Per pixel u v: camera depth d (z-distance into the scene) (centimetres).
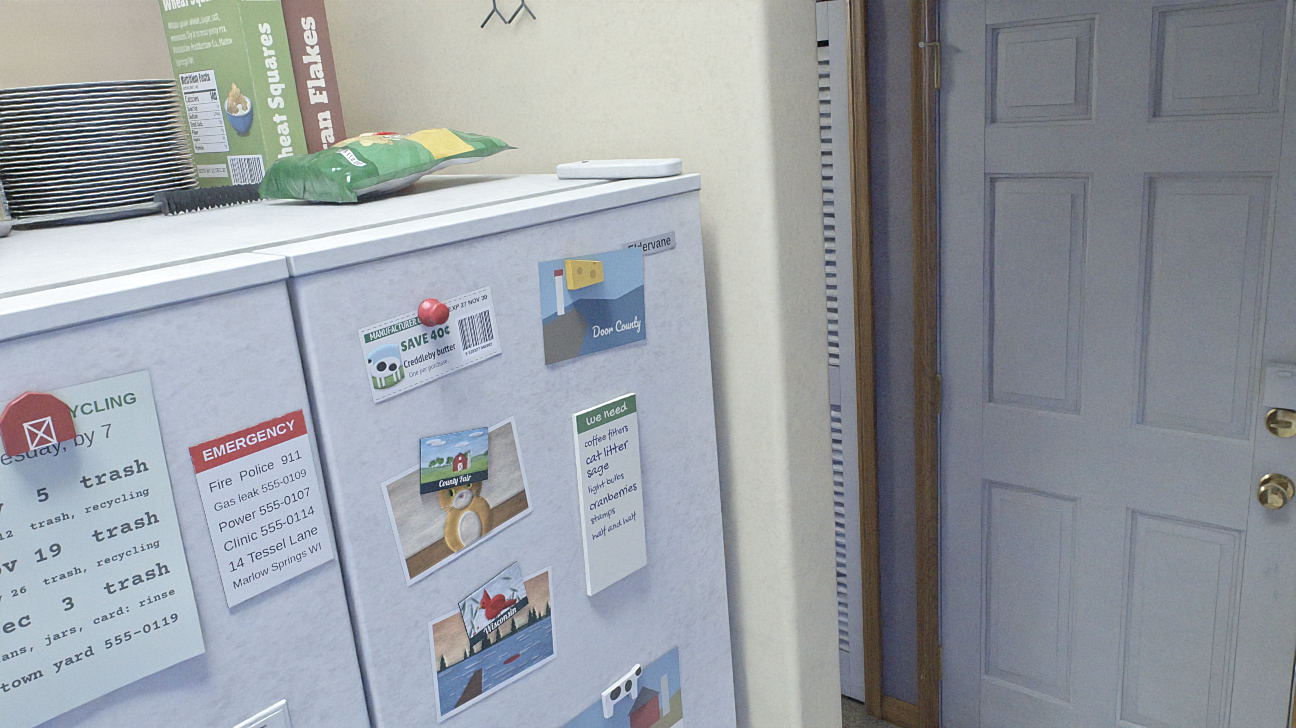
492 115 136.2
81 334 64.3
